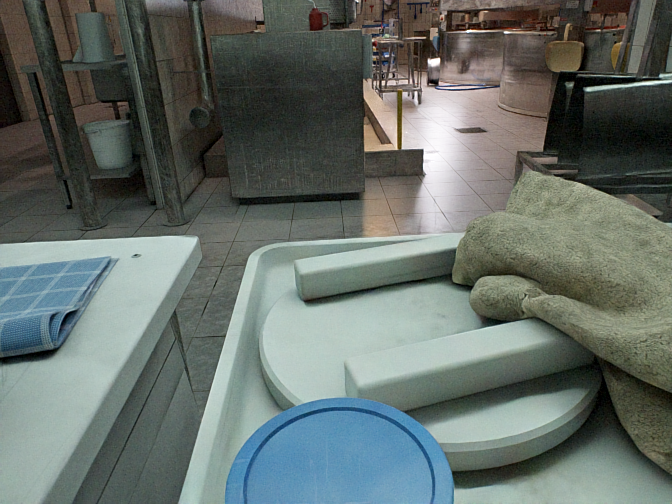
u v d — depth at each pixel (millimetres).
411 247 414
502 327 300
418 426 181
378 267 396
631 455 264
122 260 452
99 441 274
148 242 490
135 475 354
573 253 317
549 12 12411
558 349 288
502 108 6304
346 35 2739
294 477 164
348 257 400
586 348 295
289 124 2932
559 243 327
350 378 268
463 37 8795
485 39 8530
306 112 2906
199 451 252
